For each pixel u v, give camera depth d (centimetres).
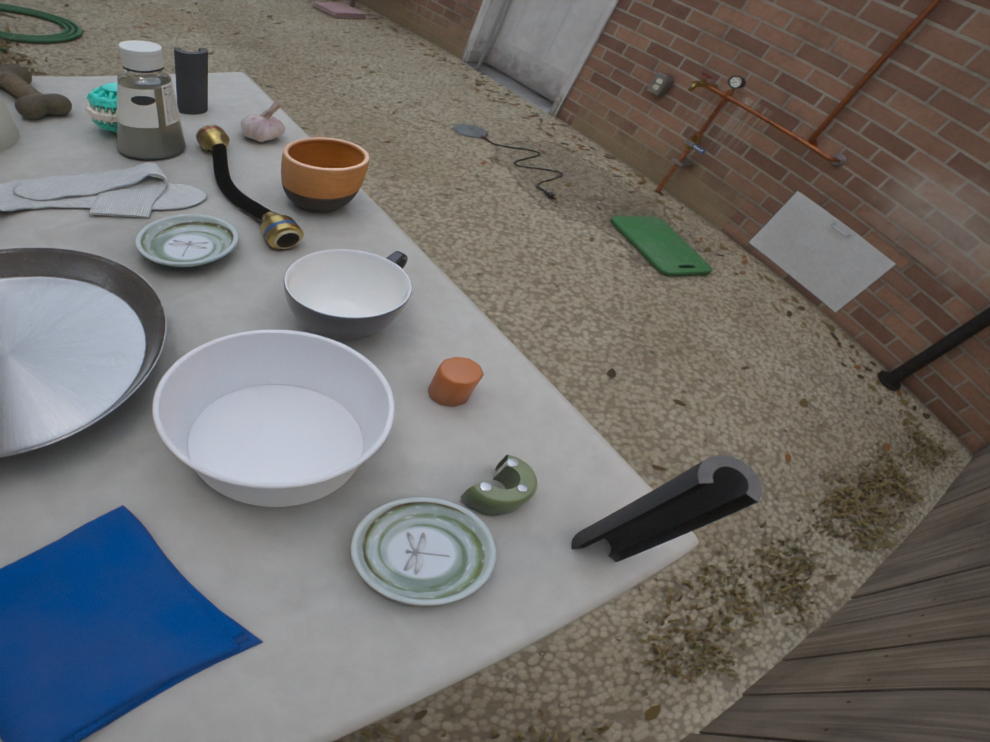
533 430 50.5
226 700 29.5
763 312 207.0
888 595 112.7
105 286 45.7
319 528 39.3
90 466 36.7
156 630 30.6
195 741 27.4
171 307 48.1
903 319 195.8
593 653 106.6
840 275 208.8
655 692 103.5
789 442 163.9
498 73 309.0
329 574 37.2
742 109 206.5
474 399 51.0
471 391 48.2
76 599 30.2
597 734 94.7
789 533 140.9
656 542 40.0
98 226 51.9
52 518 33.4
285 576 36.2
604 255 200.7
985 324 165.0
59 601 29.8
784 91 189.8
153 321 43.6
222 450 40.1
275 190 63.2
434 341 54.2
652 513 35.9
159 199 56.3
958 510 139.3
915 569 116.9
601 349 166.9
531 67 291.8
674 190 250.6
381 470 43.8
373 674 33.4
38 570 30.3
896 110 163.9
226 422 41.6
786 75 185.9
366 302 53.2
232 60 239.2
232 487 34.5
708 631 116.1
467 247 181.7
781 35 179.1
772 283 224.3
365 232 62.2
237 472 39.3
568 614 40.0
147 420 40.5
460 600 38.6
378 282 52.2
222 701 29.4
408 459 45.1
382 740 84.9
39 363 39.3
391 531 39.8
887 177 177.5
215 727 28.3
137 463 38.1
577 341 166.3
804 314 215.8
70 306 43.5
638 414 153.9
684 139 233.7
